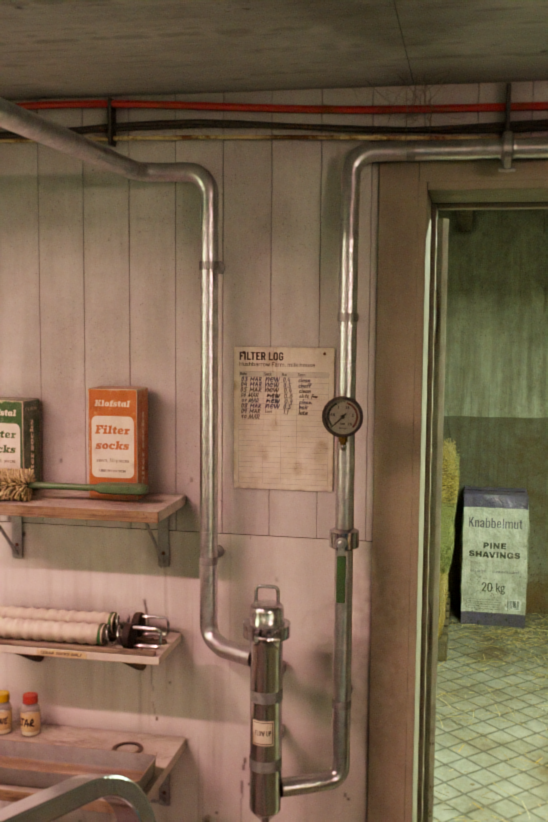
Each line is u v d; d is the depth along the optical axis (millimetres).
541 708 4468
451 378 5872
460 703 4518
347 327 1867
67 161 2044
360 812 2055
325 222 1950
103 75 1832
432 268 2128
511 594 5615
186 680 2105
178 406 2048
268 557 2042
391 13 1443
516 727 4259
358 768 2047
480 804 3584
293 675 2056
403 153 1841
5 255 2092
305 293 1972
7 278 2096
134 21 1493
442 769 3858
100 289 2057
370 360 1959
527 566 5595
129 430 1973
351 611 1933
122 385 2067
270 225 1973
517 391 5803
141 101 1971
